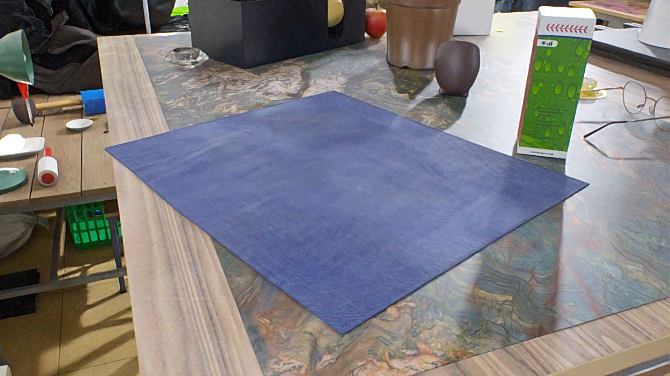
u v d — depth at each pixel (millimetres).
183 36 1318
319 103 905
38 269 2043
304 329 433
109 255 2131
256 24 1061
